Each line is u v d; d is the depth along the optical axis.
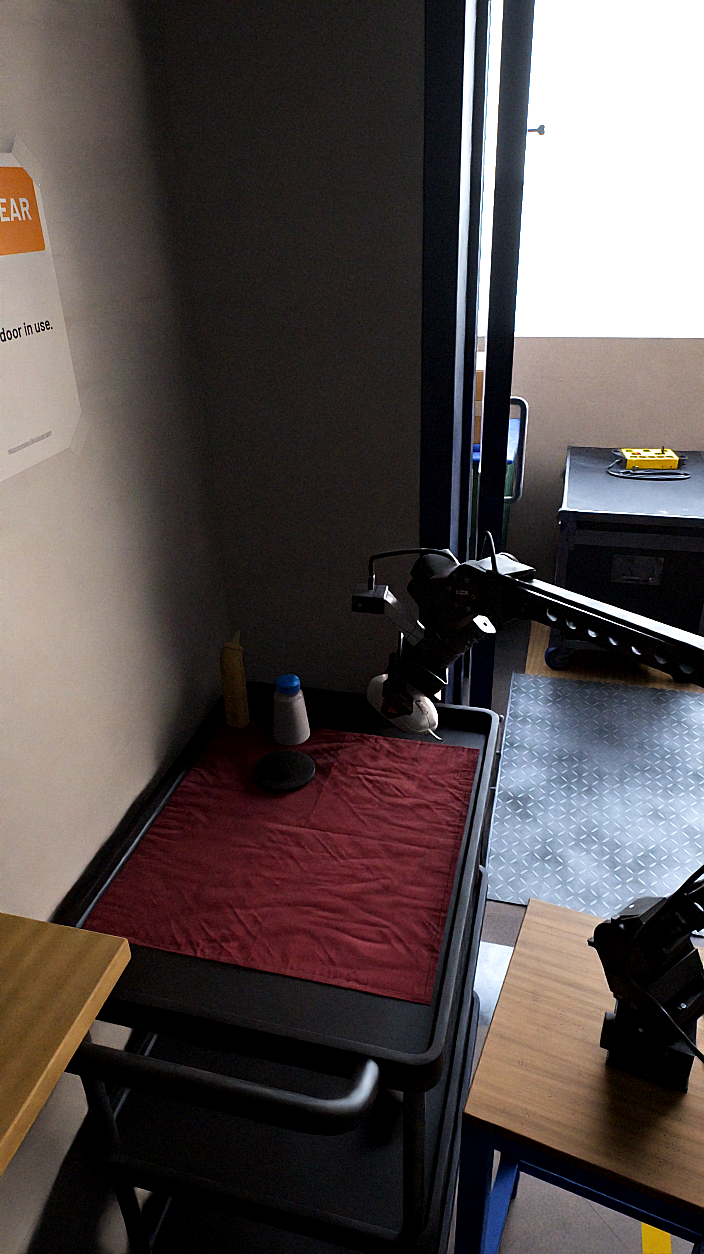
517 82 1.169
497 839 2.280
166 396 1.167
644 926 0.837
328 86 1.041
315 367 1.215
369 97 1.035
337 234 1.121
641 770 2.452
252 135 1.090
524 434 1.964
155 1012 0.882
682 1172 0.847
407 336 1.160
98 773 1.083
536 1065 0.955
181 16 1.047
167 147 1.104
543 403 3.178
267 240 1.148
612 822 2.301
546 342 3.071
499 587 0.902
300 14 1.012
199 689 1.377
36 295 0.863
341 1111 0.739
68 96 0.888
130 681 1.143
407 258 1.112
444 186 1.056
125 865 1.094
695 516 2.460
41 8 0.832
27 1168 1.007
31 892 0.960
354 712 1.400
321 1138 1.110
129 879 1.071
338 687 1.480
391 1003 0.896
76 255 0.929
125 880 1.070
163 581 1.212
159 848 1.121
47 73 0.851
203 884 1.059
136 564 1.129
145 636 1.174
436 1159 1.080
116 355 1.030
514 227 1.257
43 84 0.846
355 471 1.276
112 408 1.032
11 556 0.867
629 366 3.036
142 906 1.030
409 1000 0.898
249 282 1.182
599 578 2.621
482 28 1.060
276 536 1.367
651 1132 0.884
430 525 1.282
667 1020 0.871
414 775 1.242
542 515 3.388
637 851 2.215
